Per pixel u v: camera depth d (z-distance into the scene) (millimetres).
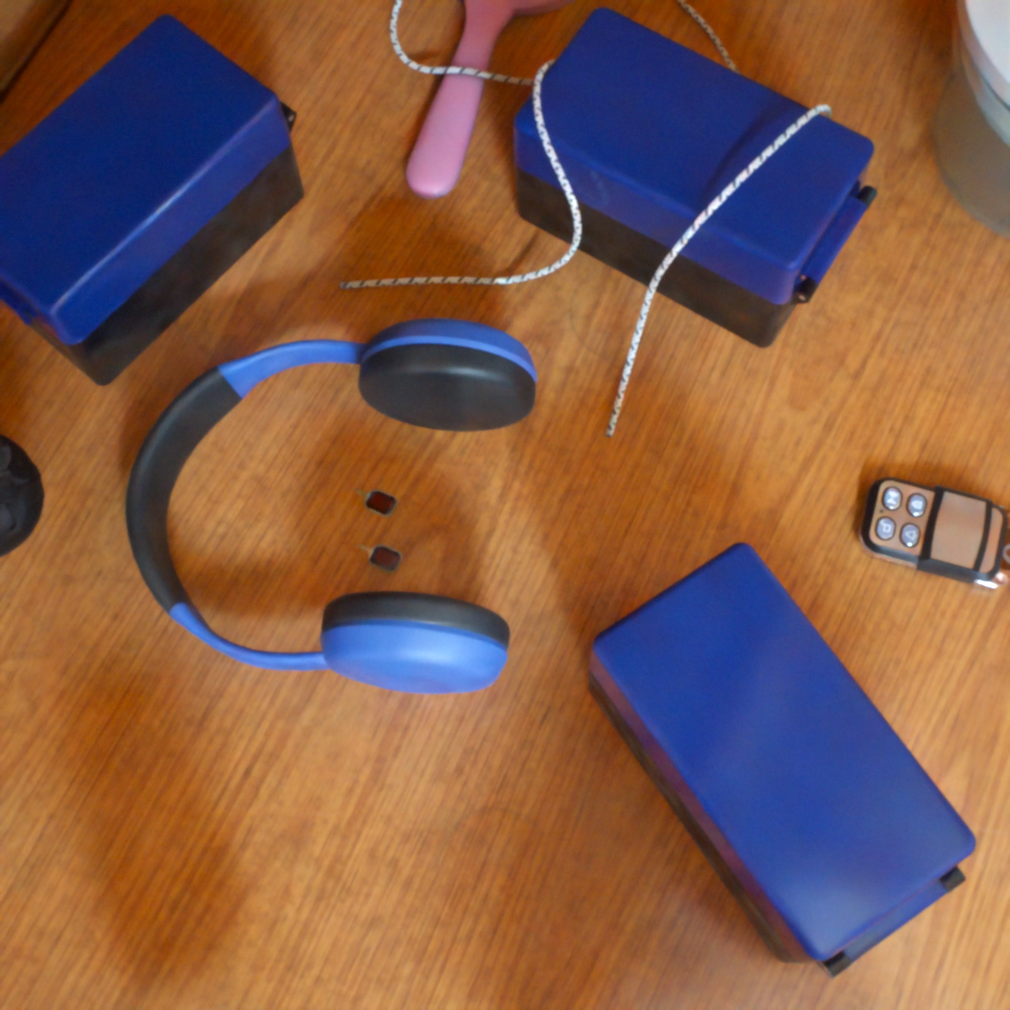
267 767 624
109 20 763
